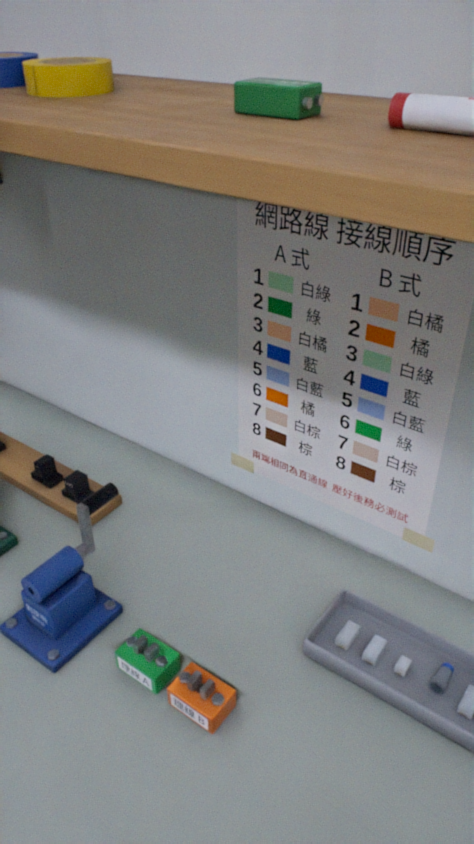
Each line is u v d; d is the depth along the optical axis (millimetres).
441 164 284
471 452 534
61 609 543
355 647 553
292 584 615
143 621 581
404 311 512
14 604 597
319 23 451
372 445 592
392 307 517
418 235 477
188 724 500
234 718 504
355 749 483
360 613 583
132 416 792
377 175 269
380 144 319
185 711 501
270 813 446
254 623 578
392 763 474
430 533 598
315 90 375
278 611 589
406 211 267
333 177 280
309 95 372
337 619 577
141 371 742
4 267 810
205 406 704
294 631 571
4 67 489
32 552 652
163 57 538
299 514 693
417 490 584
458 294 480
